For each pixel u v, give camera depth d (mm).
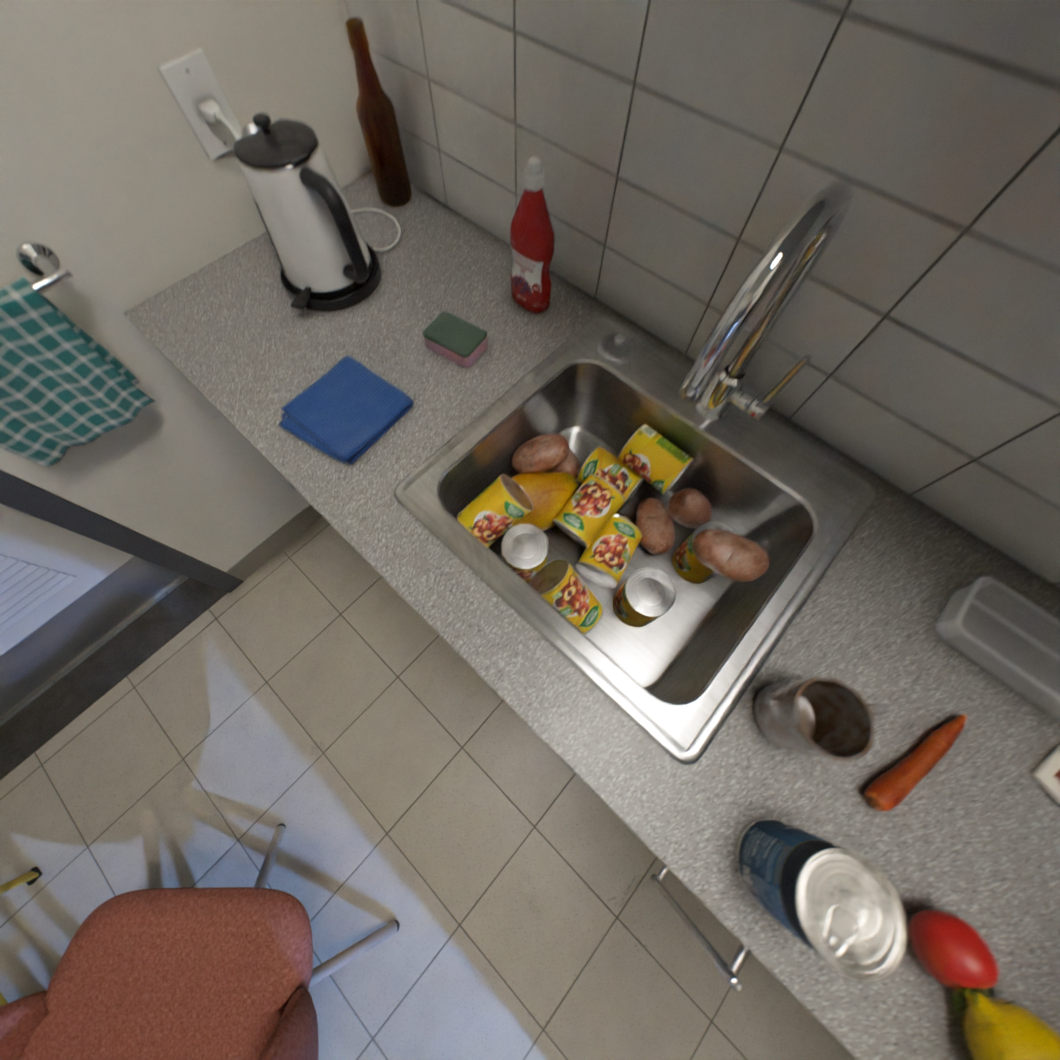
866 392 583
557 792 1275
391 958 1130
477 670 546
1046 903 454
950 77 363
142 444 979
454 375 733
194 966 769
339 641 1447
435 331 729
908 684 539
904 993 427
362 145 925
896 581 591
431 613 575
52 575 1169
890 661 550
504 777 1291
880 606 578
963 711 527
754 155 491
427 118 782
